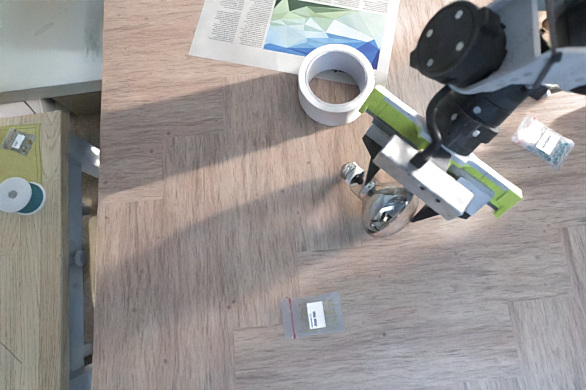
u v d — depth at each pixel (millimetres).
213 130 509
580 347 444
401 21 545
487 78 285
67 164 735
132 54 536
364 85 477
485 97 322
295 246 473
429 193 319
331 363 442
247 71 528
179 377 440
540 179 490
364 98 468
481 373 438
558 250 470
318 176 493
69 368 708
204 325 453
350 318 453
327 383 437
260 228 479
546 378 437
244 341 448
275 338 449
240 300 459
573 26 262
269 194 488
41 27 734
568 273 463
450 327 450
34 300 657
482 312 454
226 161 499
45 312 652
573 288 459
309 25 544
